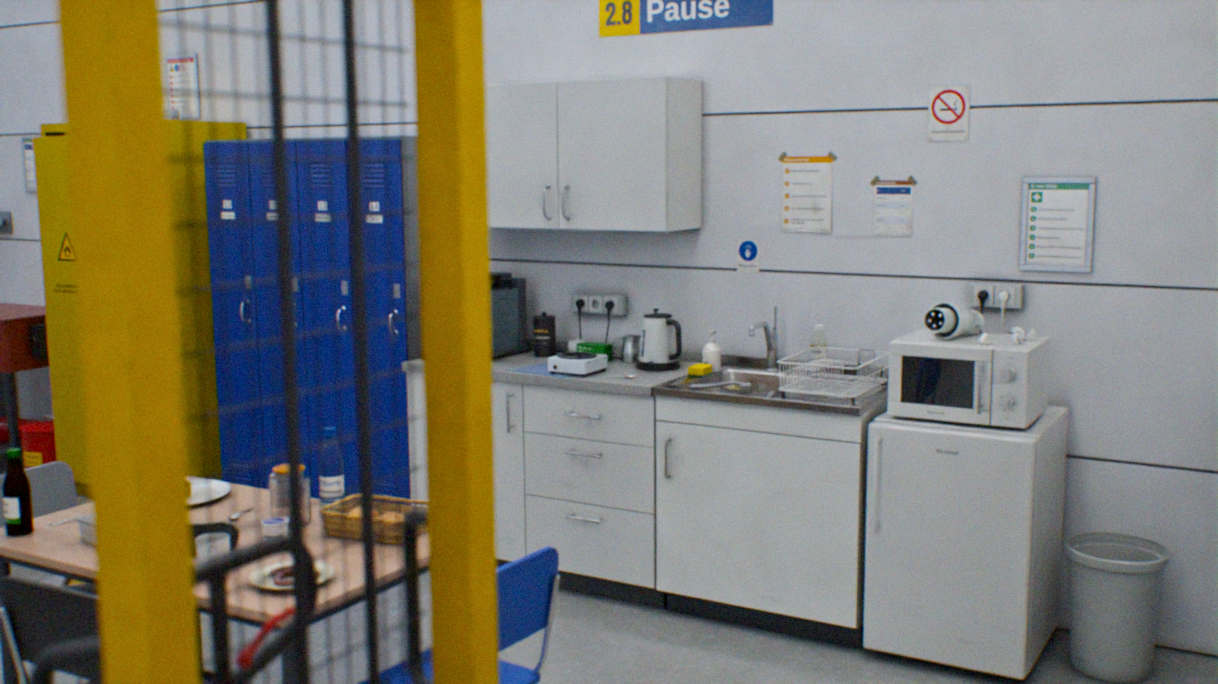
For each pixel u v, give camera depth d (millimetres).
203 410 1330
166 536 1203
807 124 4744
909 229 4591
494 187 5146
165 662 1213
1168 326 4181
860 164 4657
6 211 7397
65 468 3886
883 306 4684
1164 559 3979
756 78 4826
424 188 1605
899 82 4541
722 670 4165
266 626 1618
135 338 1156
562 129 4938
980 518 3971
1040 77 4286
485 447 1659
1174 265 4146
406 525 1775
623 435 4647
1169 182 4121
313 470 5616
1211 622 4234
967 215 4477
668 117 4717
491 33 5437
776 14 4750
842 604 4270
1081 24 4196
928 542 4071
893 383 4138
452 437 1636
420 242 1620
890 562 4149
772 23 4760
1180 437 4207
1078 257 4294
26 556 3151
